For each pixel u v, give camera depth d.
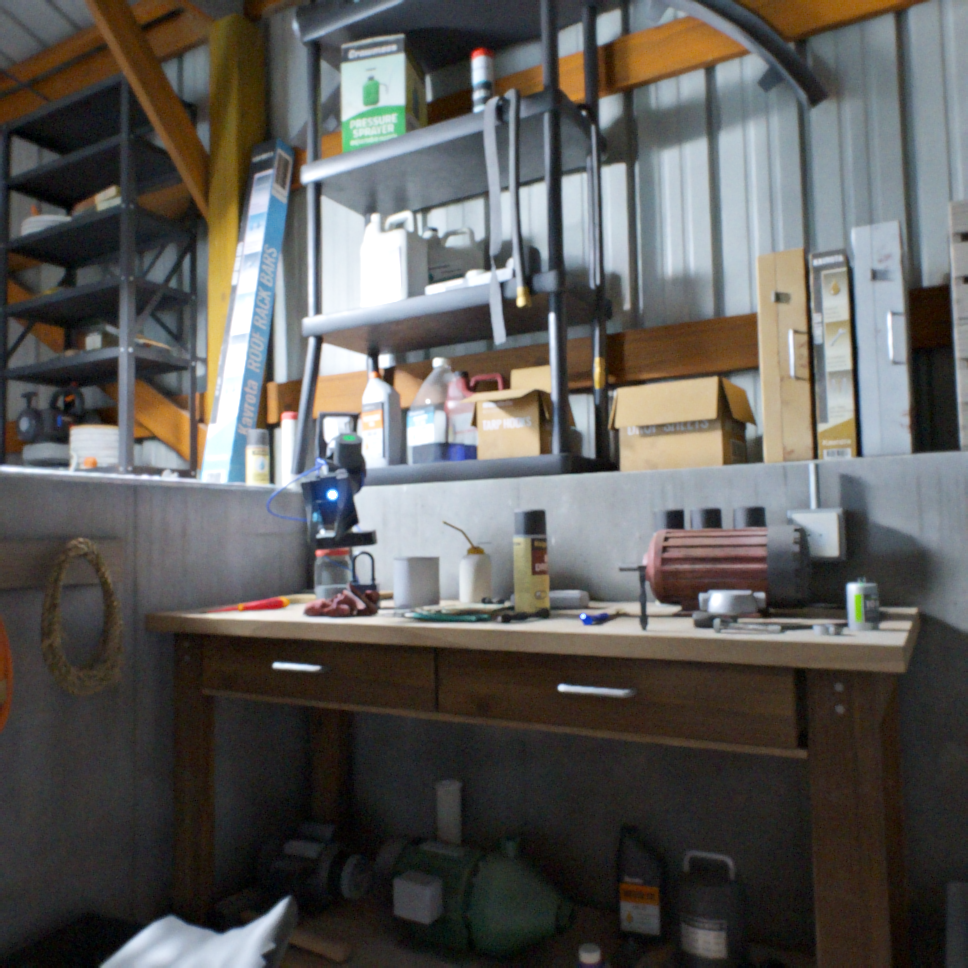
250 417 2.622
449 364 2.214
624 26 2.337
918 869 1.529
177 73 3.252
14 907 1.544
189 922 1.719
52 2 3.286
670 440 1.859
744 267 2.129
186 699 1.753
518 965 1.556
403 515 2.137
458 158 2.246
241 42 2.861
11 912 1.538
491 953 1.544
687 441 1.837
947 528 1.531
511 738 1.955
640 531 1.822
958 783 1.504
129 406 2.739
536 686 1.341
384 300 2.252
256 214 2.756
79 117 3.117
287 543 2.227
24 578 1.571
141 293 2.979
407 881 1.588
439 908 1.585
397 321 2.211
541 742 1.916
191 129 2.828
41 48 3.499
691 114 2.217
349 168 2.298
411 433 2.195
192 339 2.983
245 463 2.594
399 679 1.474
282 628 1.577
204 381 3.097
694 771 1.740
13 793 1.552
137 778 1.787
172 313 3.201
